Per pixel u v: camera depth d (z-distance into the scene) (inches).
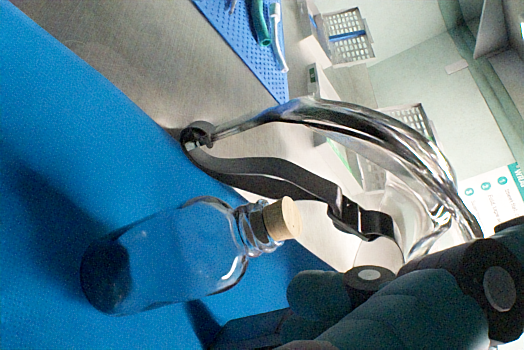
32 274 6.05
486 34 33.89
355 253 20.99
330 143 23.34
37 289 6.02
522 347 22.79
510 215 27.30
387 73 41.98
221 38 15.78
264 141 15.85
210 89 13.49
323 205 19.23
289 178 10.03
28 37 7.52
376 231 10.13
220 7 16.43
